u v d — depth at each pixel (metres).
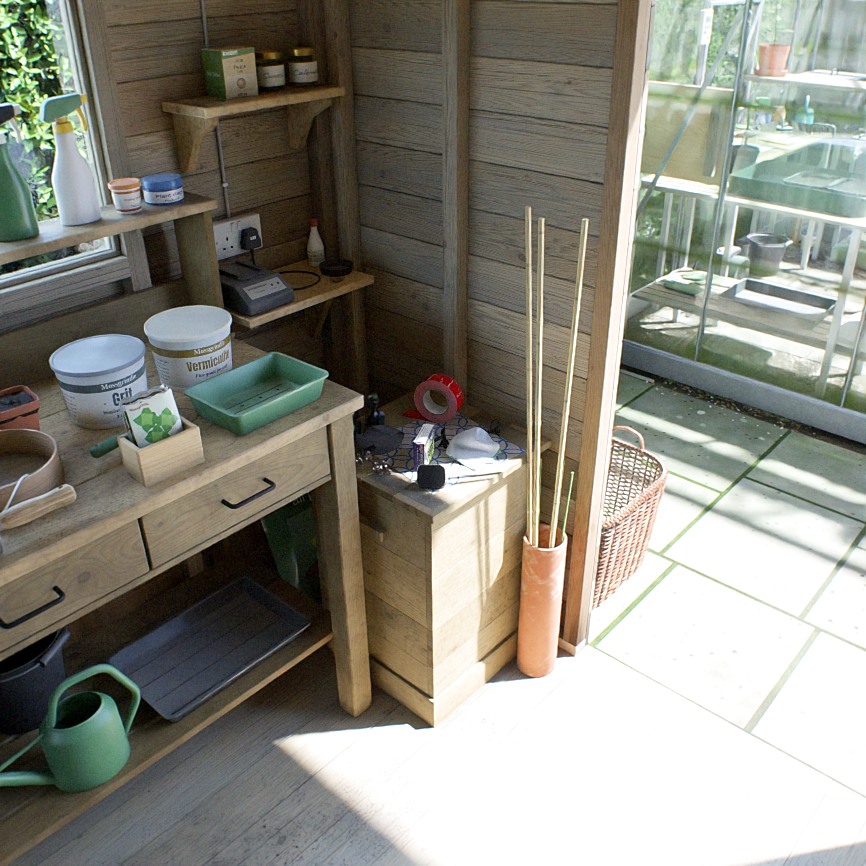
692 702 2.095
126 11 1.674
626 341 3.756
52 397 1.678
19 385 1.544
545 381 2.005
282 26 1.957
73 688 1.831
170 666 1.885
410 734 2.025
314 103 1.969
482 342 2.098
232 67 1.781
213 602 2.039
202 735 2.027
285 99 1.834
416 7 1.840
